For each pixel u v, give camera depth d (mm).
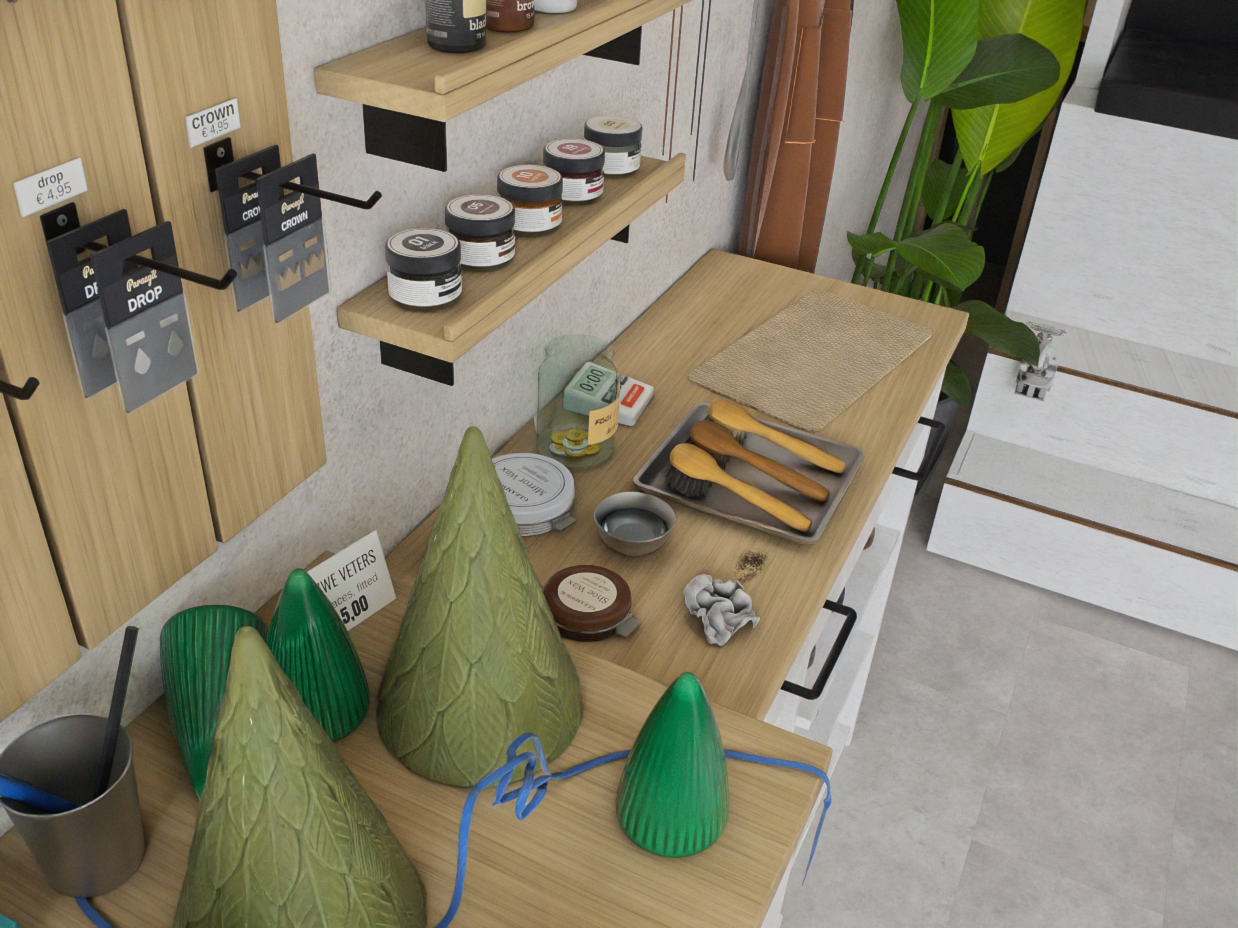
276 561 898
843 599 1543
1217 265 2244
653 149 1344
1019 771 1954
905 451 1427
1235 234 2200
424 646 739
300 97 764
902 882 1760
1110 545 2220
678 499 1113
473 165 990
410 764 768
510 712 750
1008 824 1861
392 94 742
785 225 1676
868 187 2515
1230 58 2302
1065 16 1966
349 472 956
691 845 716
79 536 671
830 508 1113
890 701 2074
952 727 2029
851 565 1272
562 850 726
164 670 767
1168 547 2155
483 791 760
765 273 1576
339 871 594
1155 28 2481
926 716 2048
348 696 775
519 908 690
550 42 827
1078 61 2911
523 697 752
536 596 750
